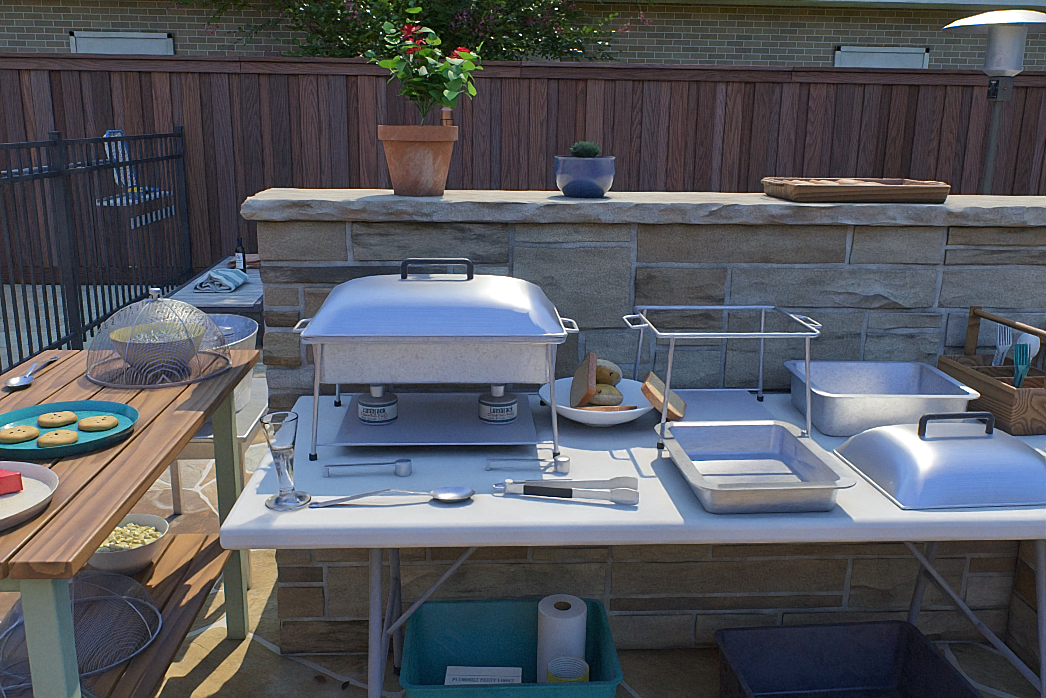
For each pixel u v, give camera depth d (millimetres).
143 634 2016
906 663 2322
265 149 7449
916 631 2294
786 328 2318
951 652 2532
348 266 2220
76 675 1445
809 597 2508
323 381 1846
